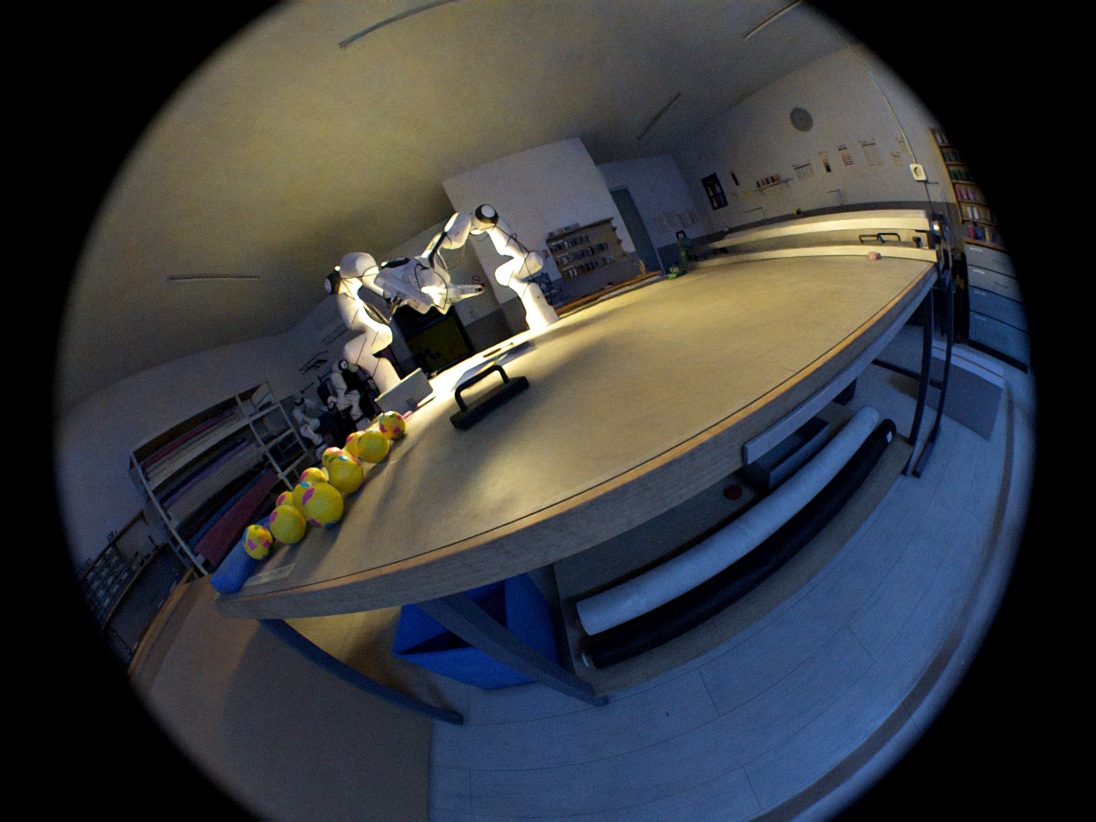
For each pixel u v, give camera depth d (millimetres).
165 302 691
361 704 444
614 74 1147
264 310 2361
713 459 181
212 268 1014
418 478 335
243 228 1005
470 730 562
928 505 327
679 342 367
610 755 393
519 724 565
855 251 415
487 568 191
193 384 1552
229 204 689
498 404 448
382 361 1147
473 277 3795
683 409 220
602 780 319
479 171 2363
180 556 842
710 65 833
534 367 610
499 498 223
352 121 857
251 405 2505
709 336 339
